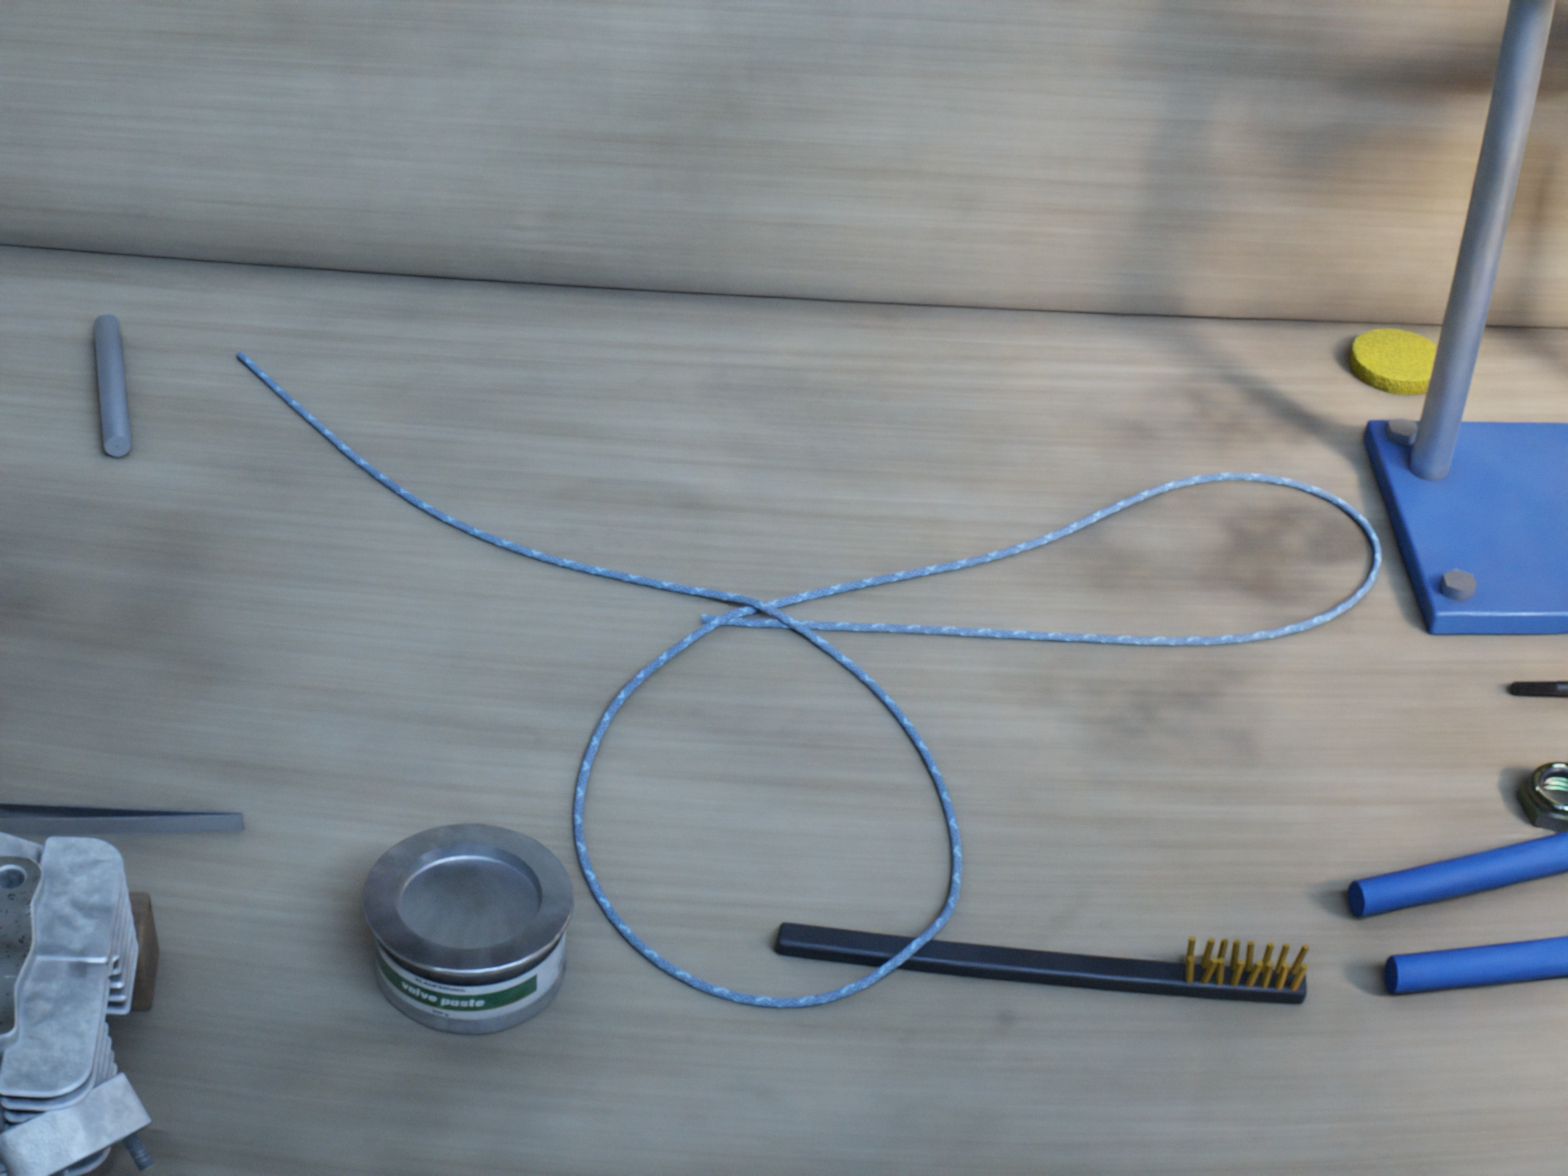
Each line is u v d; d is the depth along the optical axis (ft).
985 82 3.254
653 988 2.154
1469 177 3.242
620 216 3.404
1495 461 2.944
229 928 2.215
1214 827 2.359
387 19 3.303
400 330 3.340
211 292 3.427
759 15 3.244
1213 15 3.175
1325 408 3.149
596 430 3.106
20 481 2.950
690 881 2.300
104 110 3.414
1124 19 3.191
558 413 3.144
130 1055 2.041
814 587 2.782
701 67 3.287
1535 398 3.157
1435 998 2.092
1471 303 2.786
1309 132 3.237
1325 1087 1.992
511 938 2.080
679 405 3.166
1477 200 2.739
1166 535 2.875
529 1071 2.047
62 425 3.079
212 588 2.756
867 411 3.155
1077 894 2.271
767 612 2.709
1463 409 2.866
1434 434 2.878
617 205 3.396
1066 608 2.737
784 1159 1.944
